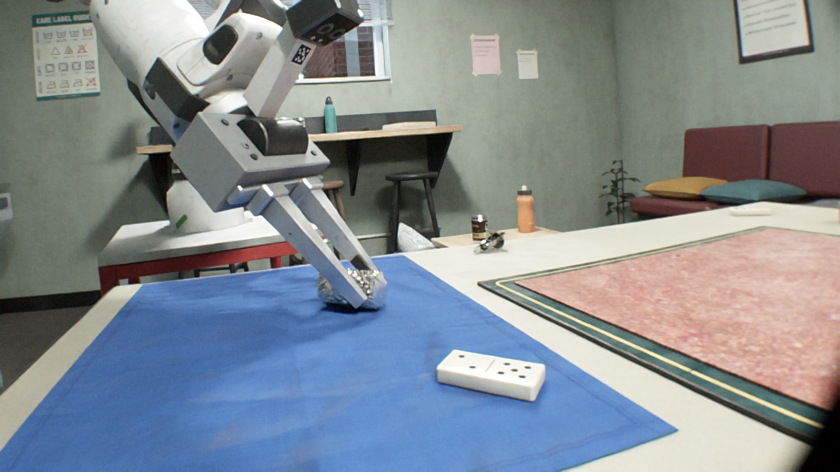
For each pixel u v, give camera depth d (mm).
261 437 190
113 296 426
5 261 2748
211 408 216
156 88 360
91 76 2800
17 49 2701
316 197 376
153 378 250
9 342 2249
